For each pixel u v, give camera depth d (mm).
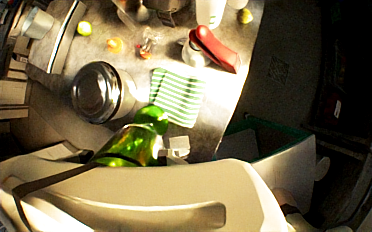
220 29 391
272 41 1195
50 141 1547
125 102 353
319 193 888
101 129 1416
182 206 52
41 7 1229
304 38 1136
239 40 384
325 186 855
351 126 527
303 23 1130
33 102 1613
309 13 1109
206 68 396
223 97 390
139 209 51
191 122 377
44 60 388
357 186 265
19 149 1511
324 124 928
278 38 1185
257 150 916
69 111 1482
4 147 1220
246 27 380
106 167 84
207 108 395
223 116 390
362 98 455
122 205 51
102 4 445
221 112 390
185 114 365
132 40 425
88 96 303
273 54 1196
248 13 337
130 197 57
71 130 1479
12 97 1260
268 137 1201
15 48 1094
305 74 1143
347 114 866
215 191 59
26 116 1618
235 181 64
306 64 1139
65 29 397
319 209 496
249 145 924
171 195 59
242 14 343
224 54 306
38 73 493
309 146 375
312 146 372
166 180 71
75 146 1472
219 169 77
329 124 899
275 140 1190
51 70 403
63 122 1499
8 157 621
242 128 1029
